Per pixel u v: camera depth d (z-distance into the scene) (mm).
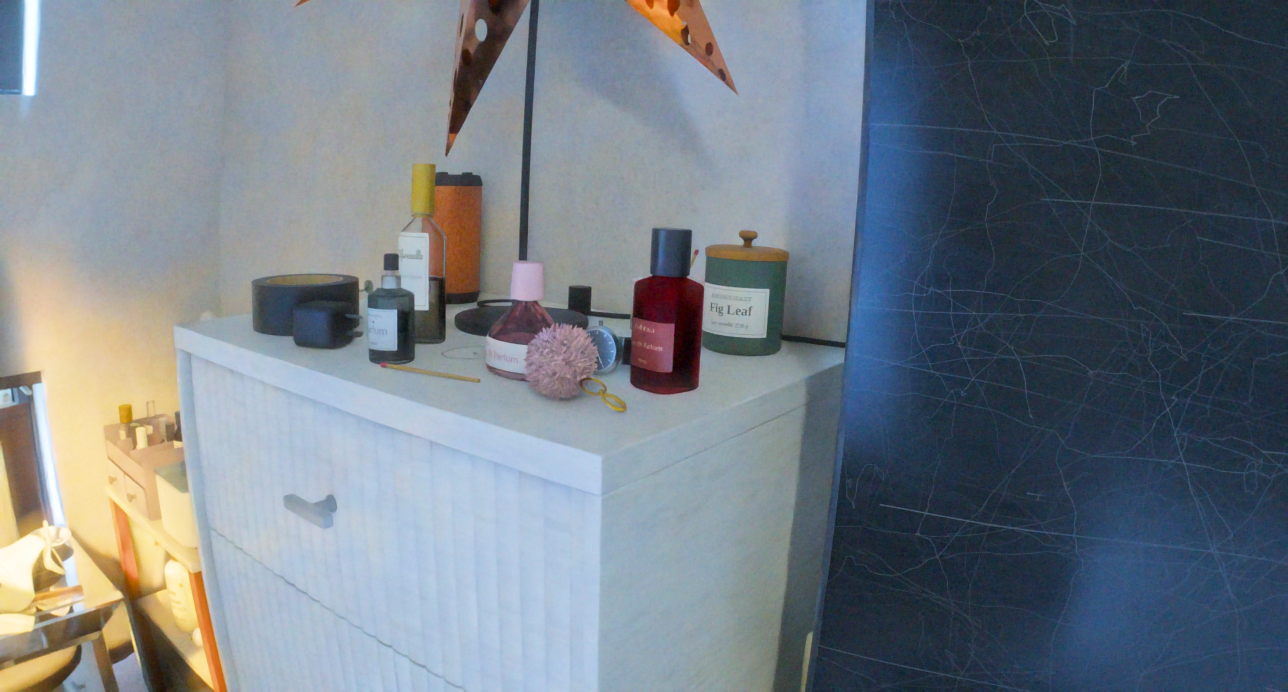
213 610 850
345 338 720
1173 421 426
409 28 1150
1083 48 423
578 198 1016
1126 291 434
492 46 783
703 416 563
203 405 789
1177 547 431
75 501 1327
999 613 502
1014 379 480
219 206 1546
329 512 667
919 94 485
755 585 681
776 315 774
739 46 866
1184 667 431
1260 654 400
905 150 496
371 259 1263
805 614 799
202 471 818
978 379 492
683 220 938
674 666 584
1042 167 451
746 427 618
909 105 490
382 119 1207
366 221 1258
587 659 502
